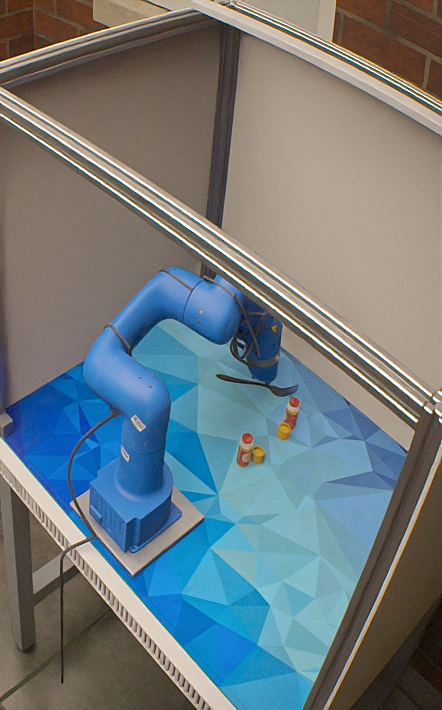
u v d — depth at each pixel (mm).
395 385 681
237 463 1505
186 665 1220
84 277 1585
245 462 1491
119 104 1409
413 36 1315
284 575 1326
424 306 1350
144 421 1232
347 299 1517
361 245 1433
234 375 1679
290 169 1517
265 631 1252
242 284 817
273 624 1260
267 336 1484
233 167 1656
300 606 1281
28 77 1209
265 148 1553
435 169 1214
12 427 1570
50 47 1243
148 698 1987
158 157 1551
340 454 1515
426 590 1079
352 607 843
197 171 1655
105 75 1351
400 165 1279
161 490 1353
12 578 1892
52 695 2001
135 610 1295
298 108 1435
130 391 1234
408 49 1340
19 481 1494
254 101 1526
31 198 1386
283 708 1153
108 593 1342
